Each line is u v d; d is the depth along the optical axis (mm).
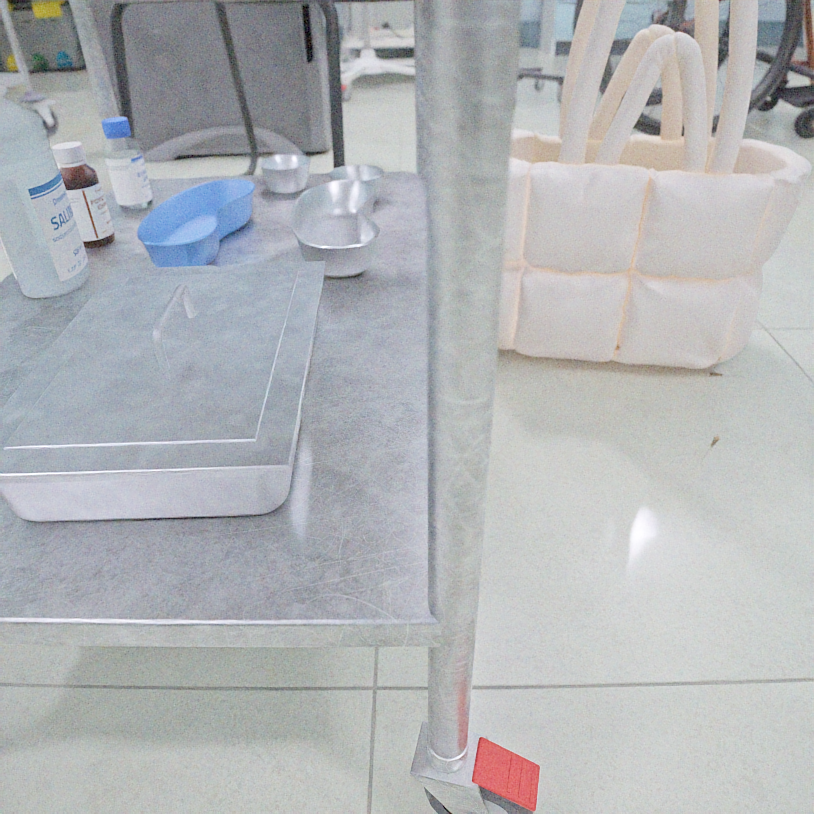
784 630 563
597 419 822
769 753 477
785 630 563
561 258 806
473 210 184
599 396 863
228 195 774
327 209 754
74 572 334
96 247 708
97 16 1680
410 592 320
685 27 1840
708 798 453
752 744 483
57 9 3414
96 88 827
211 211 771
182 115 1830
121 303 478
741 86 681
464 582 285
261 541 349
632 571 623
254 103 1806
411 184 860
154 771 479
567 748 487
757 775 464
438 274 200
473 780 390
